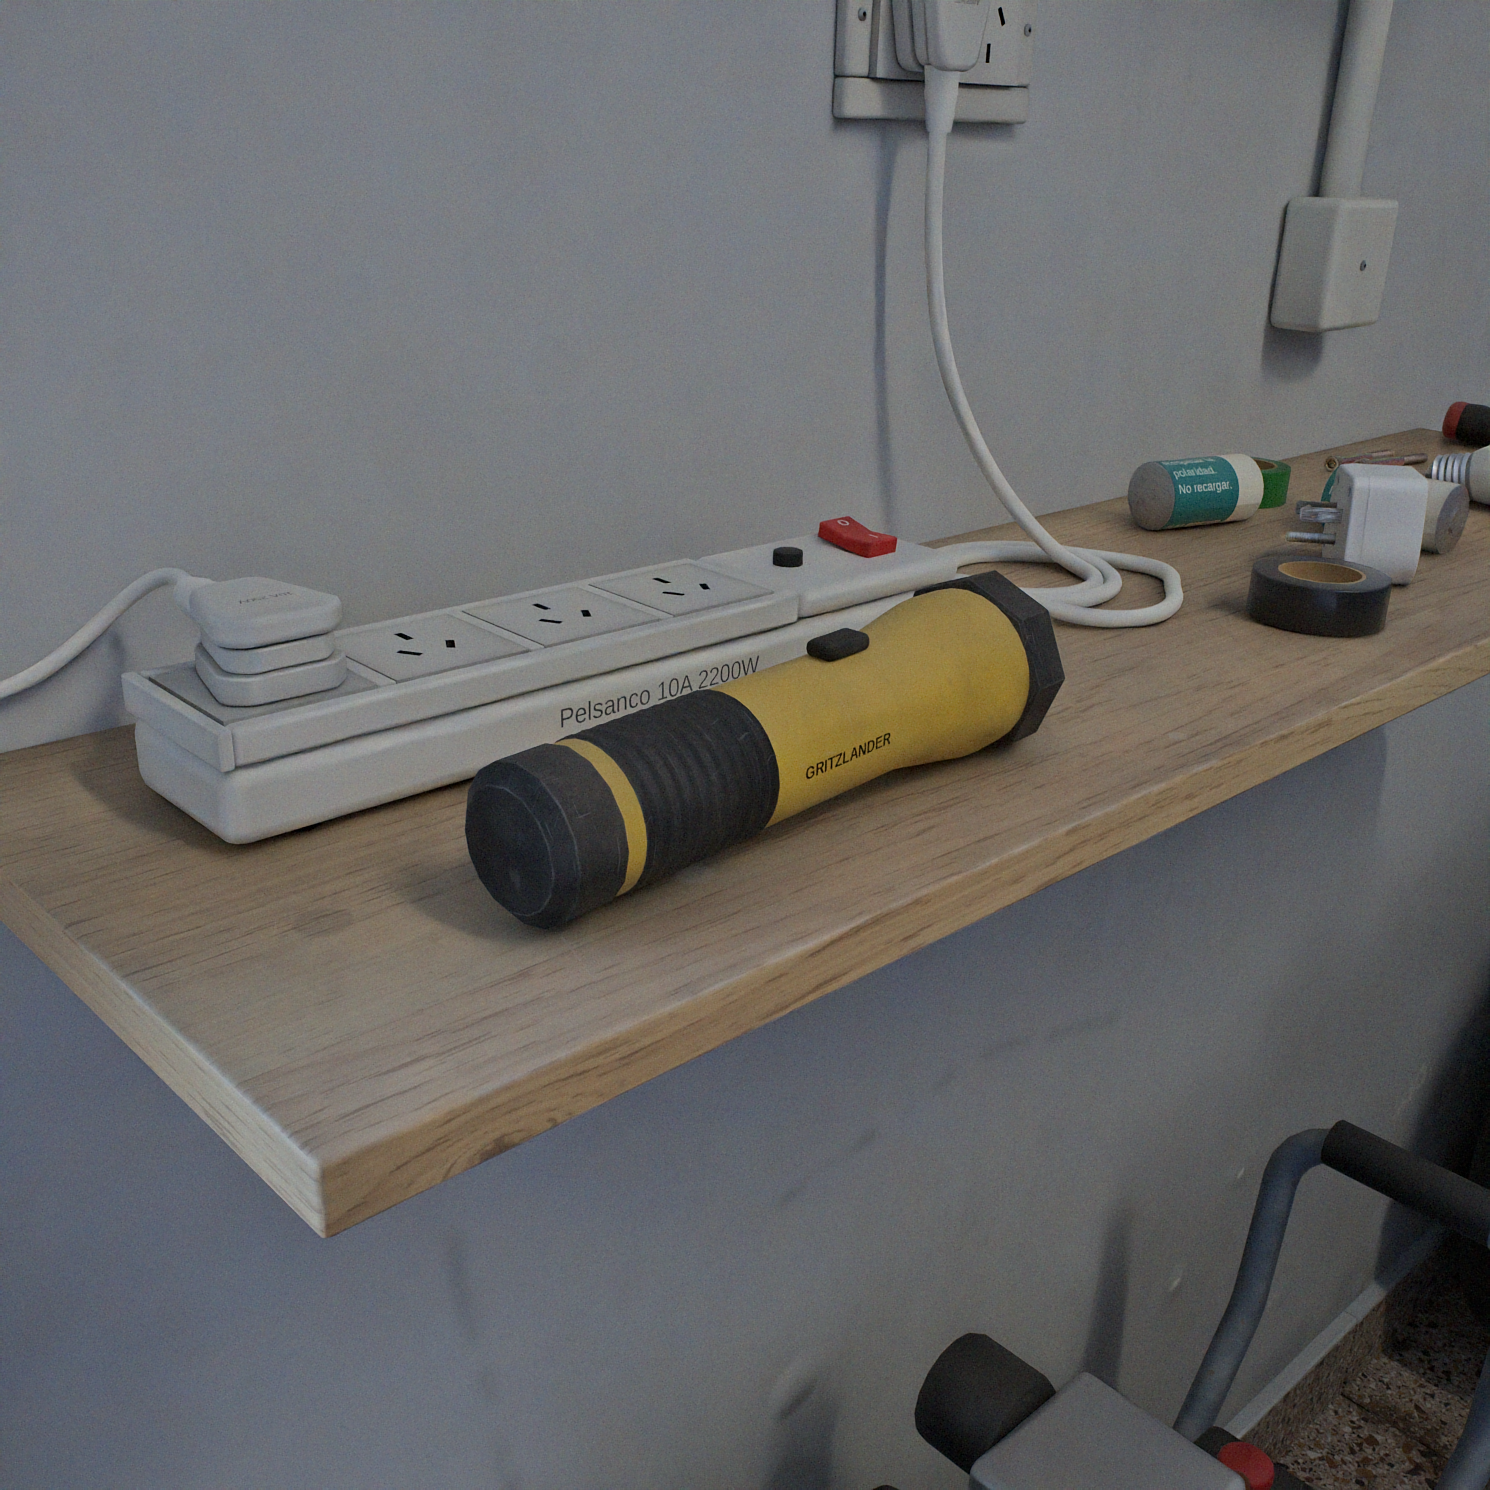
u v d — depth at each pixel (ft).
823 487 2.227
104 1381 1.827
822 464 2.212
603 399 1.910
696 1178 2.492
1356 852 3.999
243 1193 1.885
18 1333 1.731
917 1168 2.956
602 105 1.787
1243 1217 4.195
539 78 1.721
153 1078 1.753
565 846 1.143
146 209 1.475
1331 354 3.141
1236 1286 3.305
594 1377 2.460
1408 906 4.374
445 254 1.704
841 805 1.467
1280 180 2.821
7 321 1.420
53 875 1.285
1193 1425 3.245
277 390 1.616
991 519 2.523
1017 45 2.185
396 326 1.688
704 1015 1.155
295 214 1.575
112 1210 1.767
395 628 1.541
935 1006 2.834
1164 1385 4.150
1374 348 3.260
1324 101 2.845
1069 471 2.634
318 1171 0.949
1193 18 2.504
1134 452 2.754
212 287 1.539
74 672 1.555
